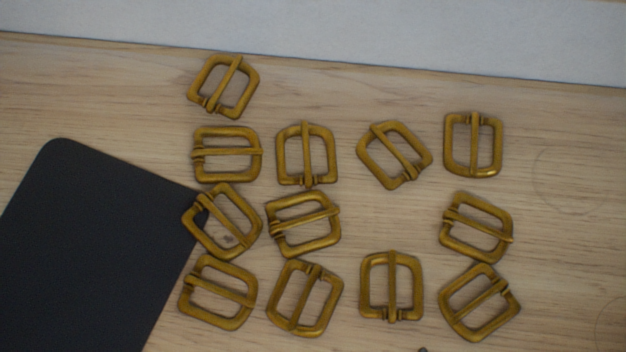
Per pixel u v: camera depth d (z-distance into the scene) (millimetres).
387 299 978
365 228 1006
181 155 1025
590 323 980
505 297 975
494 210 1011
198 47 1081
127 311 954
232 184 1016
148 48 1073
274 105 1054
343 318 967
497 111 1067
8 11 1045
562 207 1027
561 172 1043
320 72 1073
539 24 1001
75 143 1019
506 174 1038
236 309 965
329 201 1006
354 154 1037
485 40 1032
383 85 1072
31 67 1055
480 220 1016
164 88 1055
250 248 990
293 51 1075
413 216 1014
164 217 993
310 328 954
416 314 960
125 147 1025
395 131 1047
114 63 1063
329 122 1050
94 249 976
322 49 1068
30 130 1027
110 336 943
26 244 974
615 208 1030
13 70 1053
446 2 980
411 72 1080
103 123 1035
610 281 998
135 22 1047
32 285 958
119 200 998
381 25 1021
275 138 1039
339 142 1042
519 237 1011
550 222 1020
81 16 1044
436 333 967
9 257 968
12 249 971
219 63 1065
